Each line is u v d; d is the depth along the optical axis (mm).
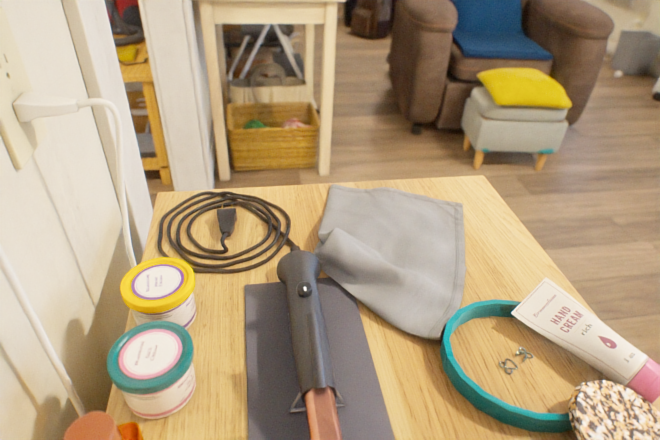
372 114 2741
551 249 1798
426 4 2218
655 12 3488
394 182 708
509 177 2223
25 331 390
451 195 686
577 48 2241
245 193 667
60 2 511
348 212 620
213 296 505
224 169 2062
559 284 543
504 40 2456
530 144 2157
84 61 552
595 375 444
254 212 625
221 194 651
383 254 562
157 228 595
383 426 391
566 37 2308
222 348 451
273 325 472
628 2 3726
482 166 2298
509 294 526
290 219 615
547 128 2110
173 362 376
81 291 517
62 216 479
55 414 435
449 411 407
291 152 2142
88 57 550
